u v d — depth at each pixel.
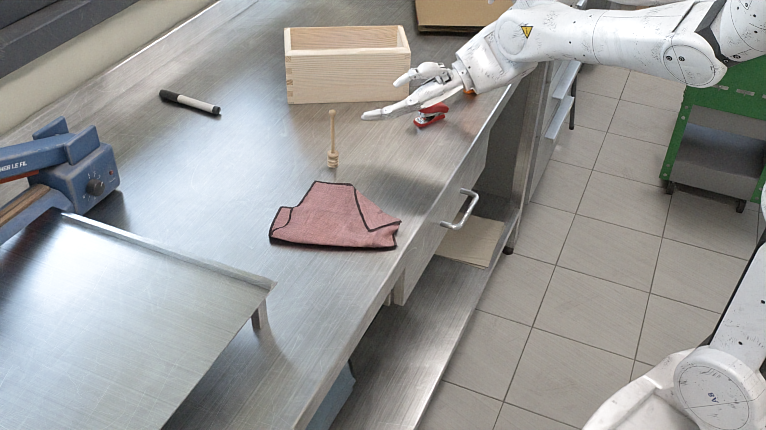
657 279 2.454
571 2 1.324
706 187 2.721
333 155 1.309
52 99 1.365
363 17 1.820
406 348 1.926
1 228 1.080
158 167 1.309
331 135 1.291
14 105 1.288
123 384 0.865
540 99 2.158
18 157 1.065
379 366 1.877
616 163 2.973
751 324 1.236
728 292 2.417
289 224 1.190
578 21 1.120
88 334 0.922
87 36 1.403
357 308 1.059
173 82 1.543
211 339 0.922
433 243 1.354
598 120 3.225
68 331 0.925
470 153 1.398
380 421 1.750
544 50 1.169
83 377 0.871
